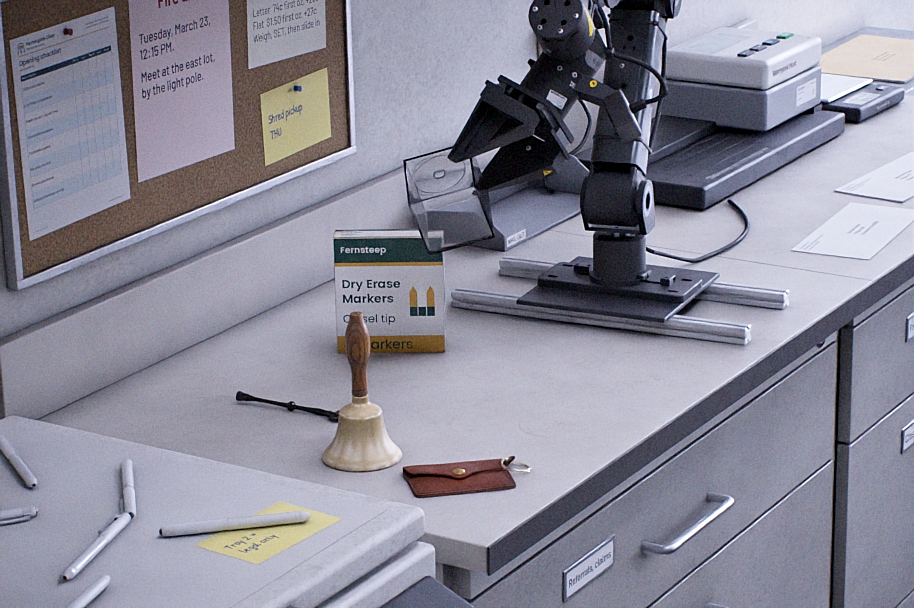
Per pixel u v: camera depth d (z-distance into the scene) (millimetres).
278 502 2303
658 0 2959
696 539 2838
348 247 2825
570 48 2657
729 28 3802
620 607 2694
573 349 2865
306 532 2236
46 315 2699
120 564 2178
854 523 3263
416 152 3294
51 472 2385
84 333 2728
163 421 2671
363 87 3161
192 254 2907
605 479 2529
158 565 2175
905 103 3946
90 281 2754
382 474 2516
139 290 2799
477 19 3374
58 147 2653
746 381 2794
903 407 3352
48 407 2695
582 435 2608
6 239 2615
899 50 4335
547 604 2545
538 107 2668
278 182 3005
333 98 3085
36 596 2119
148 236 2804
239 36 2898
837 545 3257
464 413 2676
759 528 2991
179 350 2881
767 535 3016
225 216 2951
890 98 3901
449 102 3345
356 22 3124
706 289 3020
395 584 2249
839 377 3183
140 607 2094
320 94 3059
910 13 4731
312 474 2520
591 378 2772
